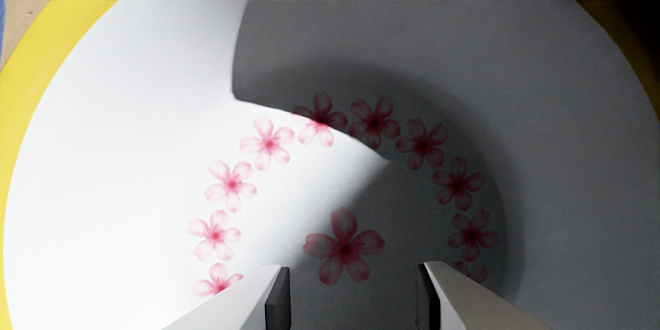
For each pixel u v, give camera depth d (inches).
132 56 7.48
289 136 8.76
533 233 8.95
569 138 8.28
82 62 7.13
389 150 8.86
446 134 8.89
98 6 6.93
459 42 8.26
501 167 8.95
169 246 8.74
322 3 7.99
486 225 9.01
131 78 7.64
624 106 7.65
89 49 7.10
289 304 6.57
